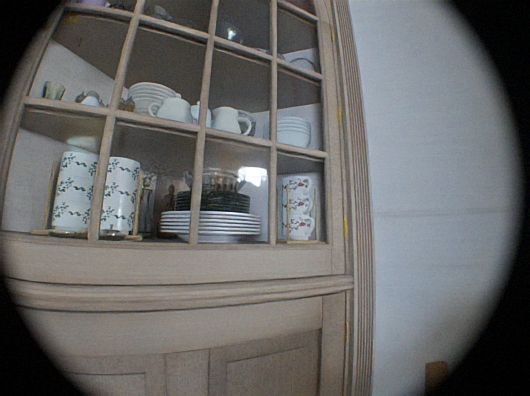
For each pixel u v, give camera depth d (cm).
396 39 73.4
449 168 61.4
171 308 39.4
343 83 67.6
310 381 49.3
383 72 73.1
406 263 61.0
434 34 69.0
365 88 74.2
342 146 64.5
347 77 68.9
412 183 64.3
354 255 58.1
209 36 52.5
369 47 76.3
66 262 34.2
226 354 43.0
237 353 43.9
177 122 46.1
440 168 62.3
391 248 63.1
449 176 61.0
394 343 57.8
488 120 59.2
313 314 51.7
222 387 41.3
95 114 40.2
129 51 44.1
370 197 64.1
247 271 46.9
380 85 72.7
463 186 59.2
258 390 43.7
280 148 55.9
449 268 56.8
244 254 47.2
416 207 62.8
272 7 63.2
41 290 31.0
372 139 70.5
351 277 57.1
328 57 68.8
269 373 45.3
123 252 38.2
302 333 50.9
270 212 51.7
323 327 52.3
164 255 40.9
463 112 62.3
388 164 67.6
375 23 77.1
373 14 78.0
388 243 63.6
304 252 53.4
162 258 40.7
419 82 68.4
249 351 44.9
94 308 34.0
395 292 60.5
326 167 61.2
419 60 69.5
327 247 56.1
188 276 42.0
